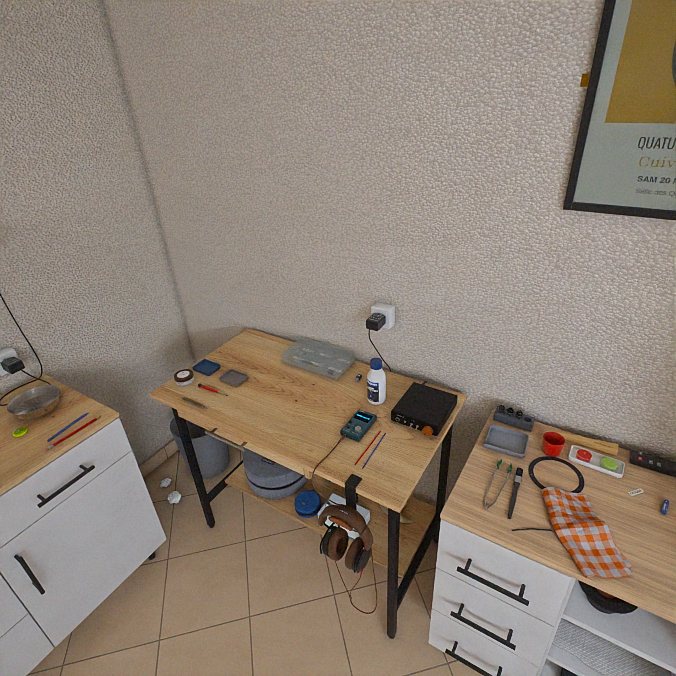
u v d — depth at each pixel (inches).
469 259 50.26
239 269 71.21
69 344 68.29
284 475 69.80
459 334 55.38
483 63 40.98
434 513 68.35
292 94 52.47
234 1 50.99
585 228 42.74
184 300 83.08
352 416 53.93
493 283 50.07
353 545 47.53
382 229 54.35
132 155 69.69
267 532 74.94
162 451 88.77
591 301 45.47
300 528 75.30
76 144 62.47
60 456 52.02
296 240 62.28
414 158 48.33
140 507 64.04
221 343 83.12
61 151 61.07
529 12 37.58
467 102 43.14
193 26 55.32
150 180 72.72
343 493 72.32
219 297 77.17
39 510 51.35
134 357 78.63
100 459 56.59
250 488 74.04
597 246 42.90
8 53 53.69
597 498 44.19
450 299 53.82
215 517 77.92
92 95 62.73
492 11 38.87
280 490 71.02
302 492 70.81
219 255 72.20
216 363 65.36
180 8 55.13
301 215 59.84
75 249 65.72
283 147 56.46
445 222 49.77
